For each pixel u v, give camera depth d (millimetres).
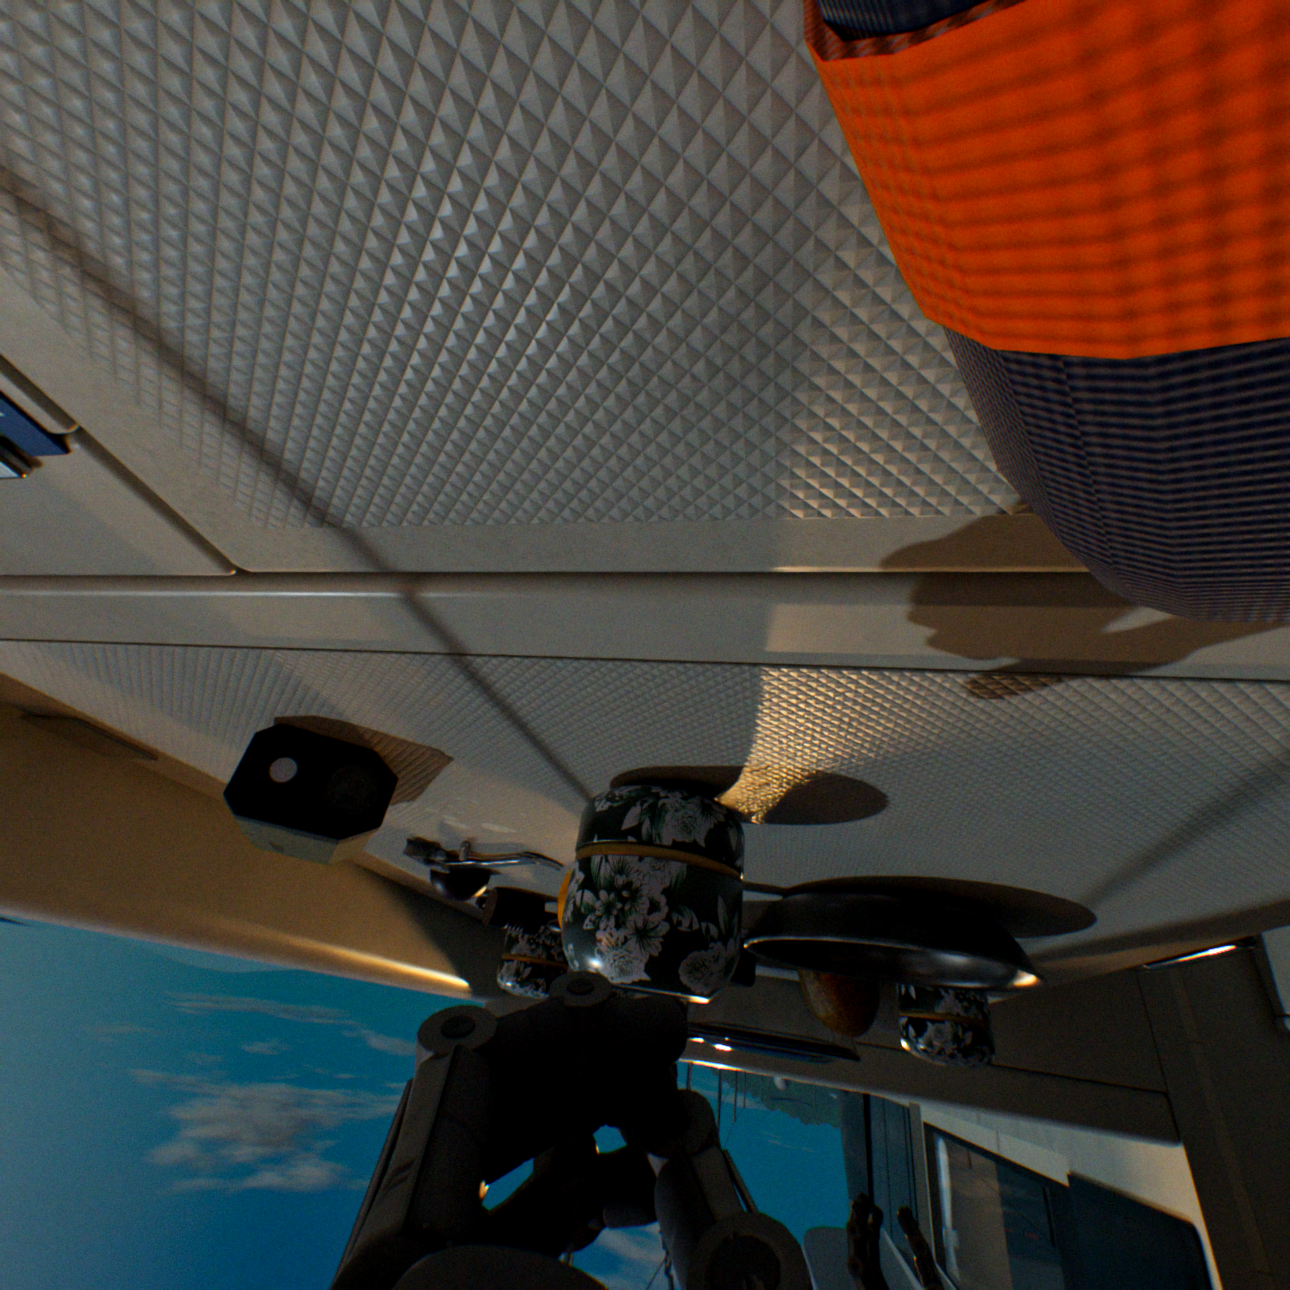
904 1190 2636
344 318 119
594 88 84
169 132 96
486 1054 124
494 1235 129
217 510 178
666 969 251
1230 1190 793
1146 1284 892
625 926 256
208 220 107
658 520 153
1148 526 57
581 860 287
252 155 97
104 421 154
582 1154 144
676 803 283
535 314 112
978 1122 1678
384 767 330
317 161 97
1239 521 52
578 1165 141
